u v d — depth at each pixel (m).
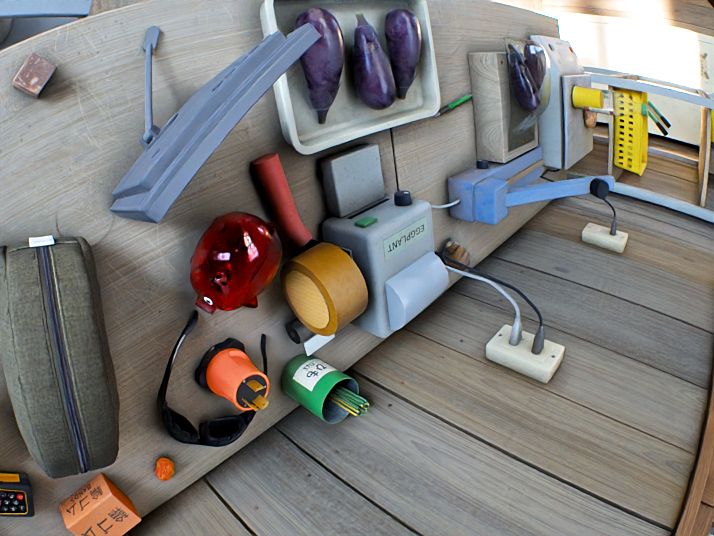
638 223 1.019
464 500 0.481
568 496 0.444
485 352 0.706
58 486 0.393
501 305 0.810
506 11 0.745
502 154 0.757
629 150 1.103
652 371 0.573
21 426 0.254
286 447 0.602
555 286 0.831
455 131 0.730
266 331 0.567
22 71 0.238
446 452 0.551
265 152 0.480
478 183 0.711
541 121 0.937
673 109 1.674
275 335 0.580
